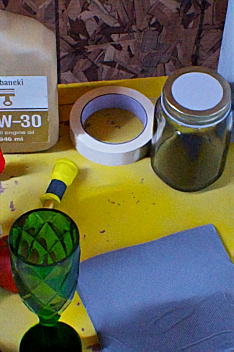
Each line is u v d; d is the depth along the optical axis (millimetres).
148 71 1389
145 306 988
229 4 1031
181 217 1068
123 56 1357
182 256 1026
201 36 1346
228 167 1114
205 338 968
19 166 1106
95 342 970
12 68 997
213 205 1080
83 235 1050
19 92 1025
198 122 999
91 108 1149
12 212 1066
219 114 1000
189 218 1068
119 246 1042
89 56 1348
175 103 1001
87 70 1370
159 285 1004
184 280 1009
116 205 1076
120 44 1337
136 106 1146
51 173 1101
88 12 1282
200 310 988
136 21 1306
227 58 1056
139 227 1058
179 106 998
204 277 1012
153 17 1305
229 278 1012
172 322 978
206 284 1008
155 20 1310
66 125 1146
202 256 1027
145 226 1059
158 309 987
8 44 979
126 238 1049
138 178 1100
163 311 986
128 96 1145
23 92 1025
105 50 1343
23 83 1014
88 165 1110
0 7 1254
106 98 1150
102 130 1143
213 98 1008
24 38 987
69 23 1293
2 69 998
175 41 1347
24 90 1022
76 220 1062
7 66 995
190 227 1060
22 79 1009
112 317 978
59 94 1176
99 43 1330
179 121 1006
